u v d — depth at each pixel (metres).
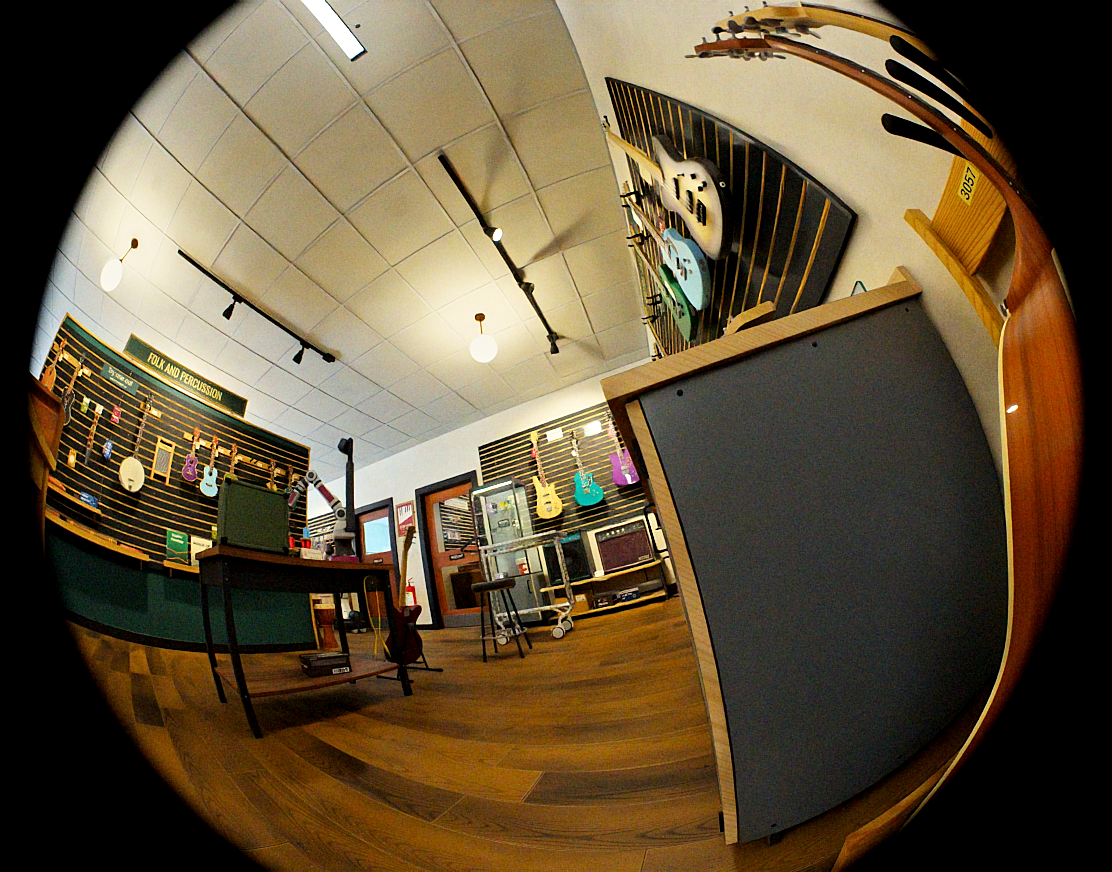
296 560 1.009
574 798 0.399
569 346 3.711
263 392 2.855
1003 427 0.051
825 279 0.537
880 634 0.189
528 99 1.296
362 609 4.319
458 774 0.523
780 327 0.350
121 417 0.876
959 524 0.174
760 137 0.482
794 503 0.291
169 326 1.457
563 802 0.388
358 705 0.993
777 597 0.263
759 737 0.200
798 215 0.521
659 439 0.368
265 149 0.919
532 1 0.653
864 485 0.262
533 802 0.396
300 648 2.049
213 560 0.735
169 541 1.167
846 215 0.368
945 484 0.203
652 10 0.365
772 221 0.633
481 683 1.417
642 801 0.343
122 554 0.624
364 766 0.481
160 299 1.186
